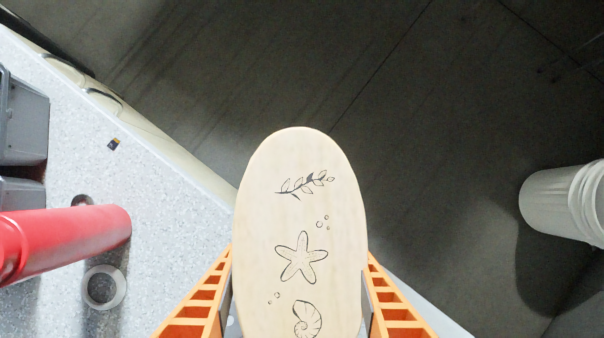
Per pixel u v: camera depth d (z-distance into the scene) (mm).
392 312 129
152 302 384
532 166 1350
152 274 386
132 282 385
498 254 1320
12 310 377
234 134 1314
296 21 1355
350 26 1362
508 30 1387
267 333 144
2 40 398
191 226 392
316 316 147
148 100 1310
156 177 394
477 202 1331
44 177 389
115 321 381
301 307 147
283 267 147
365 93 1344
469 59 1371
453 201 1328
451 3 1386
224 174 1301
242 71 1332
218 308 128
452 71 1365
